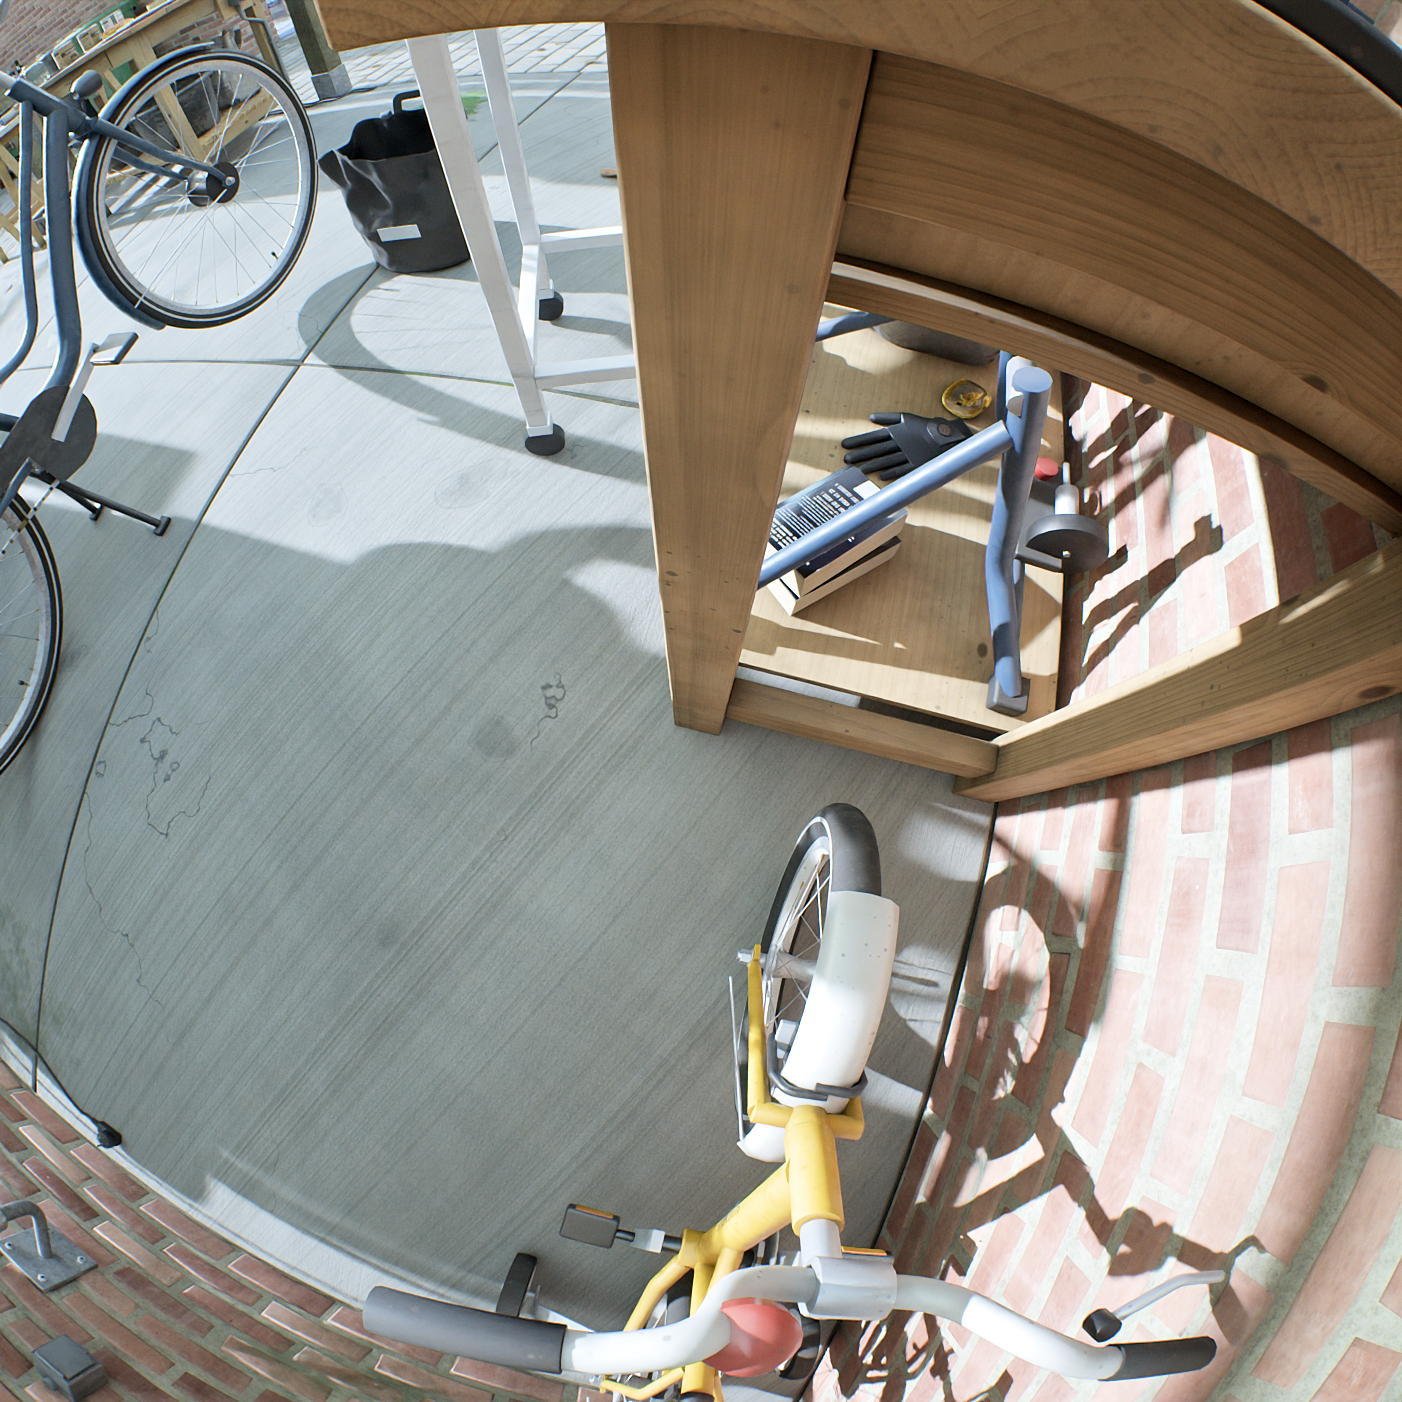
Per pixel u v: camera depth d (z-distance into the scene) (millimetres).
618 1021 792
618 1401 436
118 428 1107
